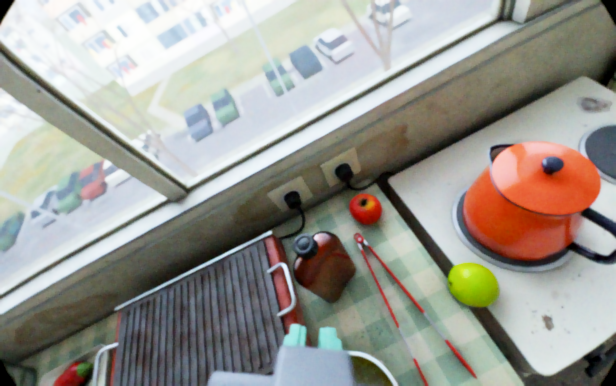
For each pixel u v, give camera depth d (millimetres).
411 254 480
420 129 559
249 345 412
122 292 612
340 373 94
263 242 510
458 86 502
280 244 536
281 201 557
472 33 499
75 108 355
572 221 331
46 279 540
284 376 91
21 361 663
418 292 443
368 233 530
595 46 562
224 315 450
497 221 384
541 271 407
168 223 507
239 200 519
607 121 494
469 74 489
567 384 868
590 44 550
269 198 549
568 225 335
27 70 303
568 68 587
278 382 89
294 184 530
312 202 619
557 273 399
